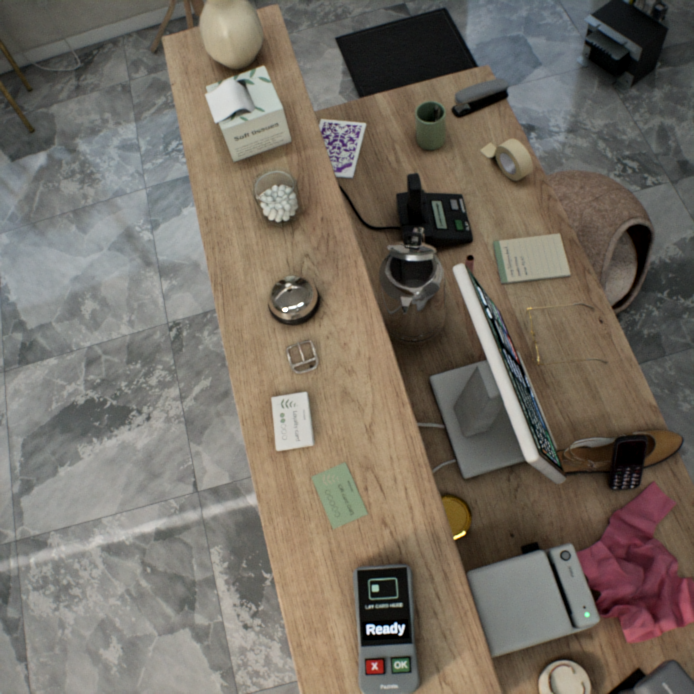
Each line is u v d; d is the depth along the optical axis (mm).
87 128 2934
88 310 2555
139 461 2293
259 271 1256
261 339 1201
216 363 2406
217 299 1243
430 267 1479
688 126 2584
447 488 1401
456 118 1779
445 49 2868
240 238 1290
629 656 1233
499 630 1160
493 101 1779
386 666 942
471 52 2855
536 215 1634
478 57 2840
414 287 1365
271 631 2028
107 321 2526
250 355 1191
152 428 2335
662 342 2248
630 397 1431
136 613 2092
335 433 1118
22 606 2138
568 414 1433
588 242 2060
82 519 2233
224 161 1370
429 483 1067
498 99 1780
